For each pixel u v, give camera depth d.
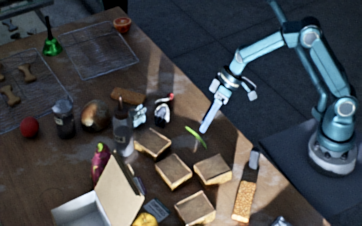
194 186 1.358
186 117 1.570
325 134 1.437
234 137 1.501
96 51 1.847
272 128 2.914
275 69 3.347
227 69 1.402
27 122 1.469
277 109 3.040
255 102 3.091
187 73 3.319
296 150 1.540
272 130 2.901
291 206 1.306
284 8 3.954
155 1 4.050
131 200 1.137
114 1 3.491
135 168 1.409
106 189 1.218
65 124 1.467
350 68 3.350
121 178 1.180
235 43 3.584
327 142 1.419
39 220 1.277
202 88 3.198
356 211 2.462
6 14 1.874
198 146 1.473
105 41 1.897
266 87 3.202
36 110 1.599
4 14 1.873
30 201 1.323
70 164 1.422
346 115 1.369
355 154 1.459
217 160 1.388
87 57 1.818
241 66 1.380
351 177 1.456
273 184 1.362
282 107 3.054
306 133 1.596
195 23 3.792
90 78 1.676
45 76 1.734
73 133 1.501
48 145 1.480
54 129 1.532
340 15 3.868
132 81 1.710
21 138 1.503
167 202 1.318
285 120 2.965
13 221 1.275
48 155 1.449
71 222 1.270
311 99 3.110
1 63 1.793
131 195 1.140
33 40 1.905
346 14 3.879
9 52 1.845
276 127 2.920
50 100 1.636
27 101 1.590
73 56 1.824
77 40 1.848
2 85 1.697
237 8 3.958
